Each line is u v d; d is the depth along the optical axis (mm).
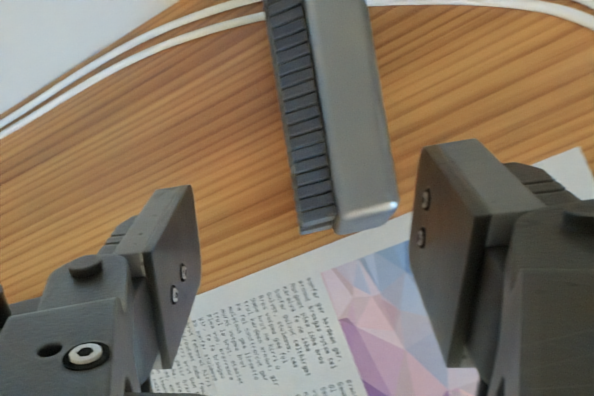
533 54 187
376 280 209
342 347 215
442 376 201
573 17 180
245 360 230
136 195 248
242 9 225
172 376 244
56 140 263
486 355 61
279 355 225
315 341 219
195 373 240
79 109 258
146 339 79
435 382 202
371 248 209
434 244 78
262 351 227
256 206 226
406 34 202
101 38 244
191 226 103
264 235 226
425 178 83
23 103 270
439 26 197
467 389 198
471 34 194
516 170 76
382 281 208
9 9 211
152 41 242
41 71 253
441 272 74
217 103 231
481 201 62
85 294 67
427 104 200
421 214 86
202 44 233
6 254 278
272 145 223
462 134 196
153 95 243
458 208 66
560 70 184
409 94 202
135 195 248
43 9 217
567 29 183
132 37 246
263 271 226
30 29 225
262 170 225
